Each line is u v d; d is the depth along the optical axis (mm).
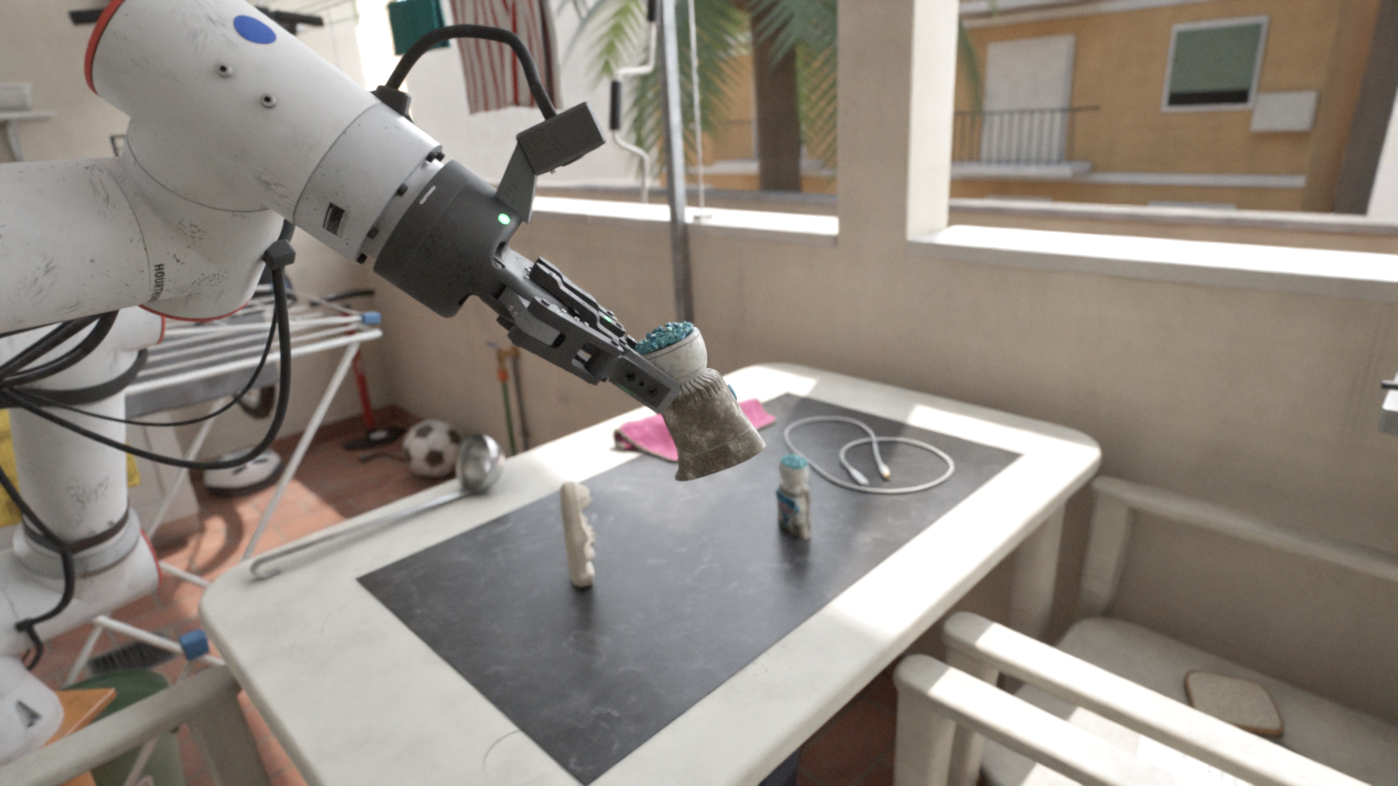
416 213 386
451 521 1046
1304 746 1004
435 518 1056
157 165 382
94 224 381
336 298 3061
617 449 1243
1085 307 1252
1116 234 4713
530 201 416
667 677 733
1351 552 1018
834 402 1391
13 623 858
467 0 2006
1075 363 1288
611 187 7967
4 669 866
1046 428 1236
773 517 1009
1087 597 1294
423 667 767
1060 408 1328
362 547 993
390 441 3248
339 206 379
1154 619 1314
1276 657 1196
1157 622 1312
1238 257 1145
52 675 1938
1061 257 1250
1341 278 1008
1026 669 847
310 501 2776
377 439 3215
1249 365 1114
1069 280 1258
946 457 1140
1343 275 1009
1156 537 1274
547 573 911
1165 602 1293
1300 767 704
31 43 2418
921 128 1404
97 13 1821
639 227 1959
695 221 1821
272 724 713
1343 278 1007
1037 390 1348
